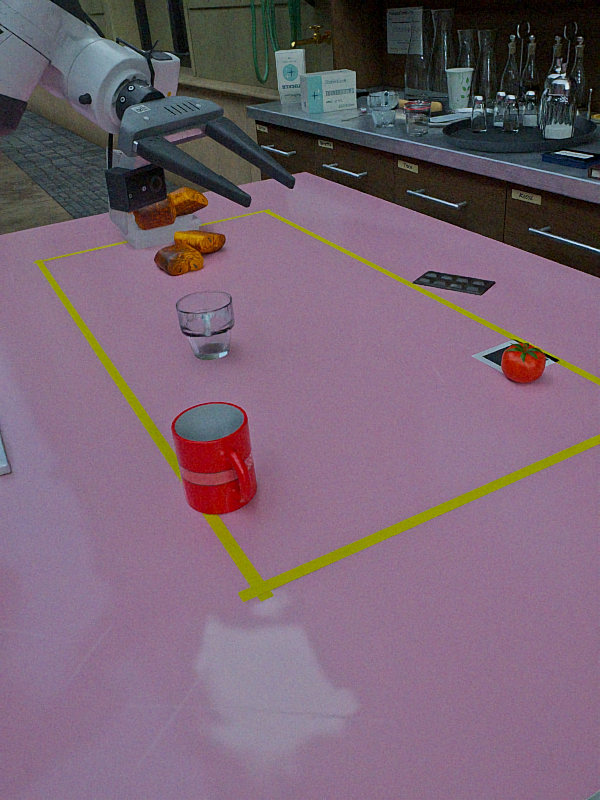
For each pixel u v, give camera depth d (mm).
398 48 2536
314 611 622
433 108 2069
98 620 633
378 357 1026
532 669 553
